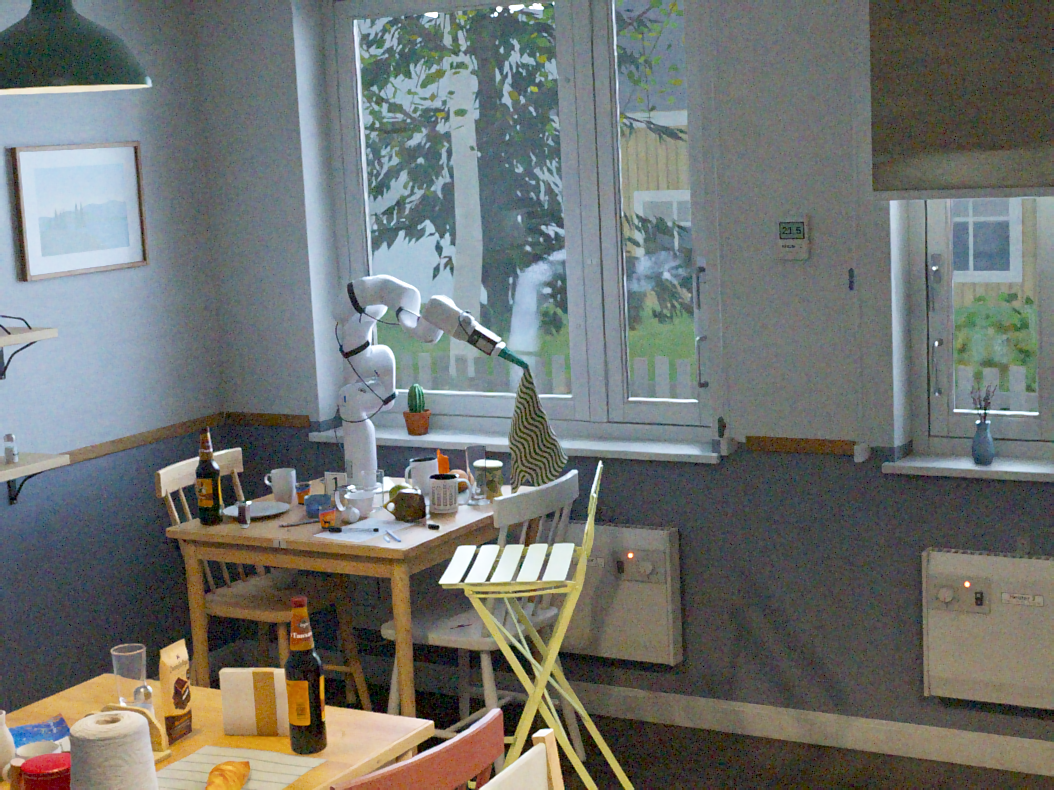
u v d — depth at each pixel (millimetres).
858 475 4944
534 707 4189
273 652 6079
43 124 5271
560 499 4817
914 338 4961
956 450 4951
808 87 4842
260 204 5826
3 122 5134
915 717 4971
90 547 5498
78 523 5449
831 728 5090
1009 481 4735
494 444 5486
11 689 5230
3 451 5174
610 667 5437
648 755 5101
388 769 2695
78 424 5436
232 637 6113
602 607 5305
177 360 5822
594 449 5313
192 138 5852
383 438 5690
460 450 5587
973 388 4782
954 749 4916
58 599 5386
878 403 4883
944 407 4953
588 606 5329
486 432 5688
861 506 4953
